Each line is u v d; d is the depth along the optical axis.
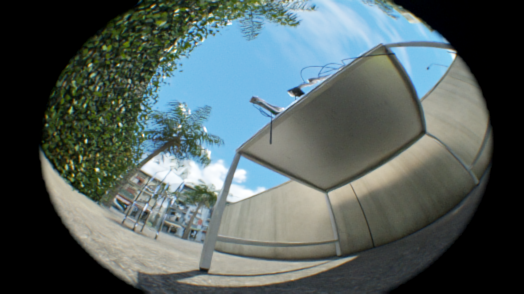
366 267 0.141
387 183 0.918
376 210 0.813
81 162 0.440
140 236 0.458
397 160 0.969
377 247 0.474
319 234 1.018
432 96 0.746
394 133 0.756
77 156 0.370
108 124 0.722
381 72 0.476
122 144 1.143
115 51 0.207
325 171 1.056
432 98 0.747
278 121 0.727
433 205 0.375
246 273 0.263
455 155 0.314
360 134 0.790
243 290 0.088
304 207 1.470
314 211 1.321
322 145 0.869
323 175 1.094
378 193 0.926
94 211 0.268
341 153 0.913
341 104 0.661
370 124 0.730
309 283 0.125
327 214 1.171
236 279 0.170
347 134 0.797
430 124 0.749
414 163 0.782
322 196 1.415
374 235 0.621
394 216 0.628
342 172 1.066
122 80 0.530
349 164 0.994
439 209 0.293
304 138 0.836
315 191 1.552
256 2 0.418
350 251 0.628
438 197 0.376
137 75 0.652
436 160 0.569
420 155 0.758
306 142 0.857
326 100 0.654
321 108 0.690
